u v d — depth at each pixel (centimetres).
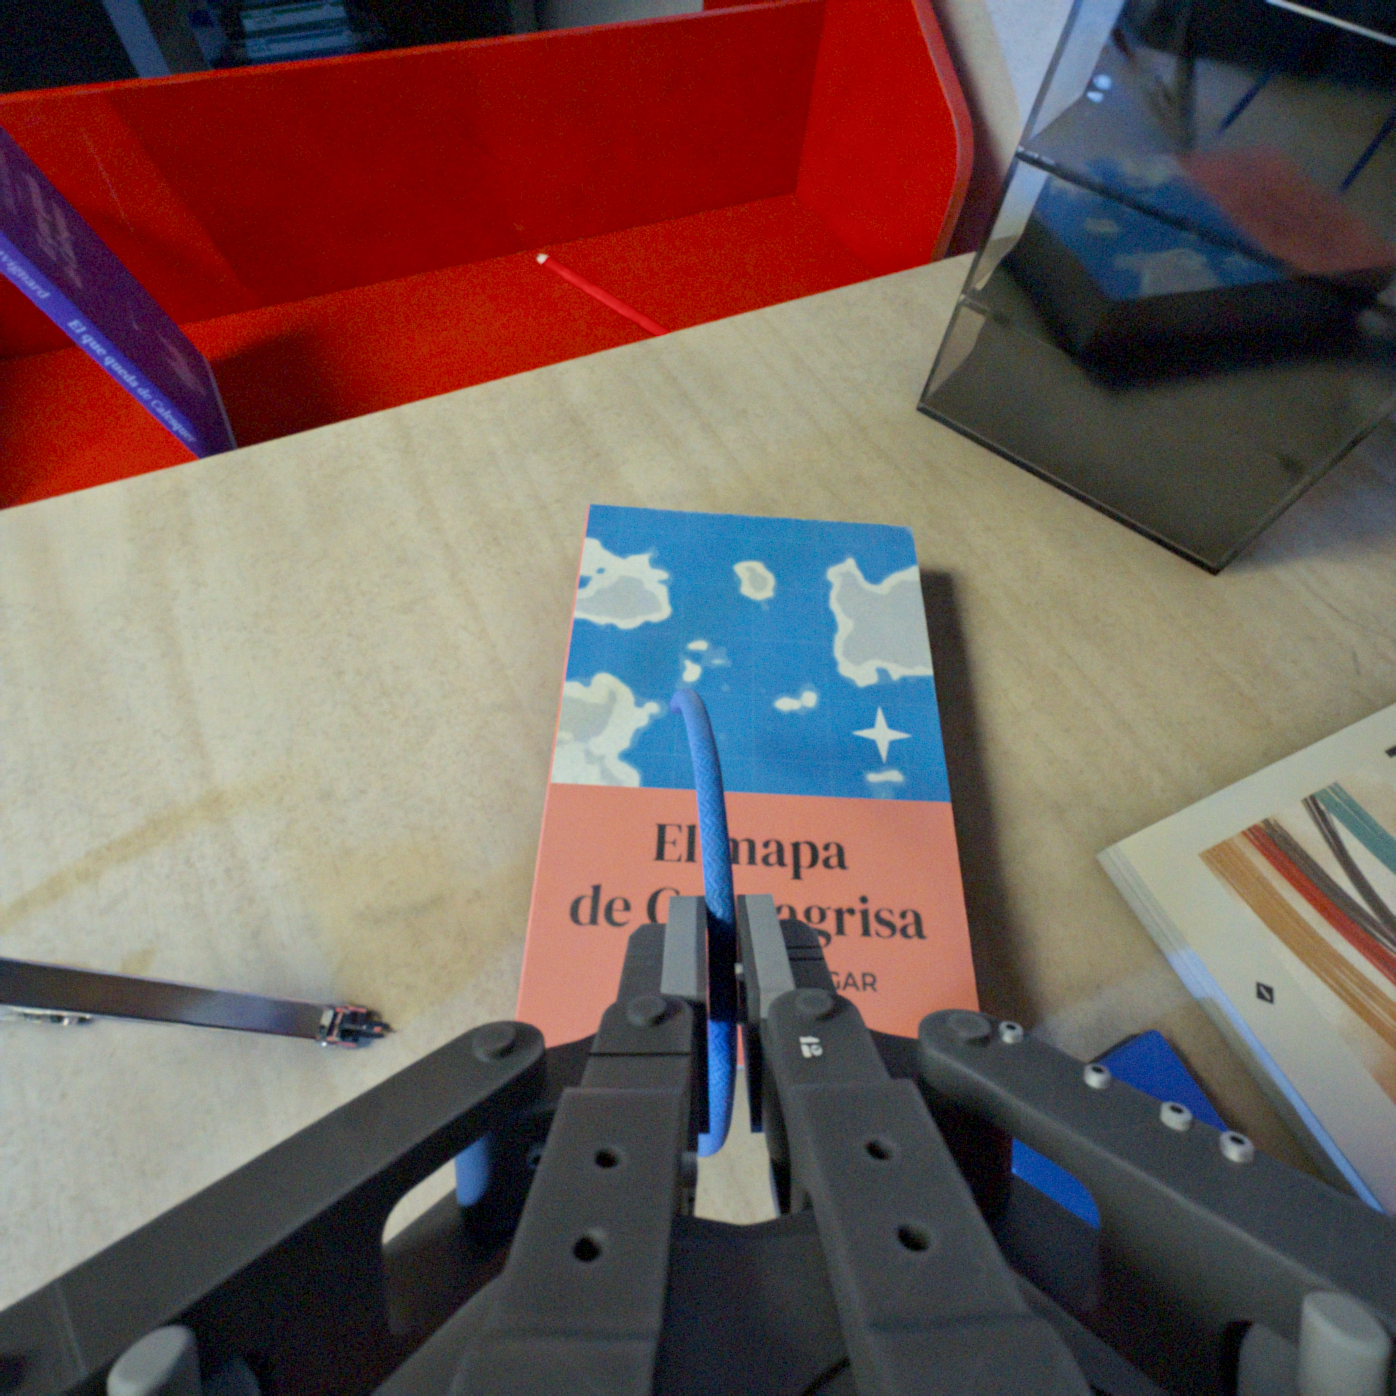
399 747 29.0
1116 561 36.7
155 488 34.3
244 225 52.3
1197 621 35.2
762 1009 10.3
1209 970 25.5
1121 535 37.6
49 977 19.0
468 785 28.5
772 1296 5.8
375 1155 7.2
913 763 26.5
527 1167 8.6
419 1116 7.8
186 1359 5.4
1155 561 36.9
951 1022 9.0
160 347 45.2
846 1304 5.3
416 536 34.1
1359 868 27.8
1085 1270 8.0
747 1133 23.5
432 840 27.3
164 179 48.4
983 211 63.3
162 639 30.5
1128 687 33.1
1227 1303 6.4
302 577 32.5
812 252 66.4
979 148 61.4
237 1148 22.3
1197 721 32.5
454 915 26.1
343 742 28.9
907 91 55.3
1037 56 54.5
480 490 35.7
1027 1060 8.5
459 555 33.8
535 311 59.3
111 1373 5.3
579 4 112.7
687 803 25.2
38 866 25.8
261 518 33.9
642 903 23.4
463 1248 8.4
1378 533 39.1
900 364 42.9
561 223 62.7
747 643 28.5
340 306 57.8
